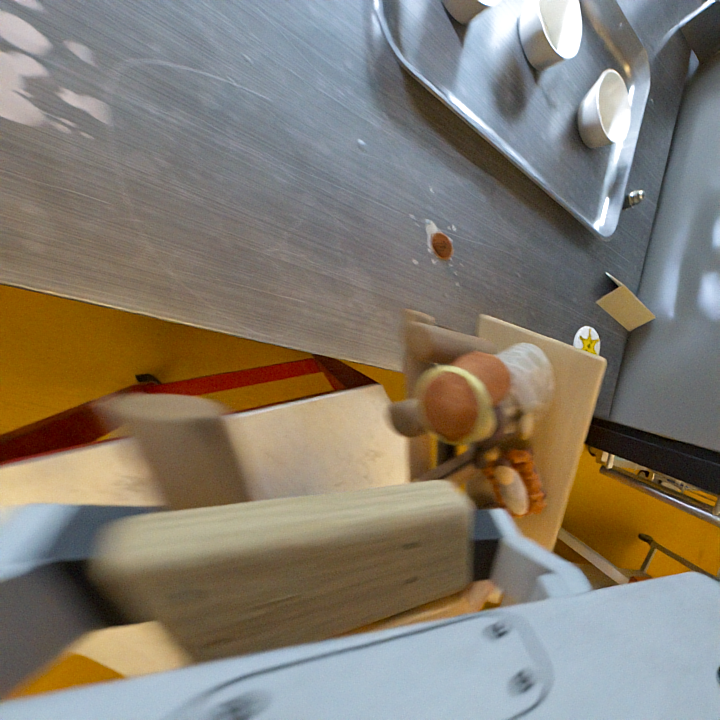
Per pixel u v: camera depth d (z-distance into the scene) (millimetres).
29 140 221
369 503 65
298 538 56
